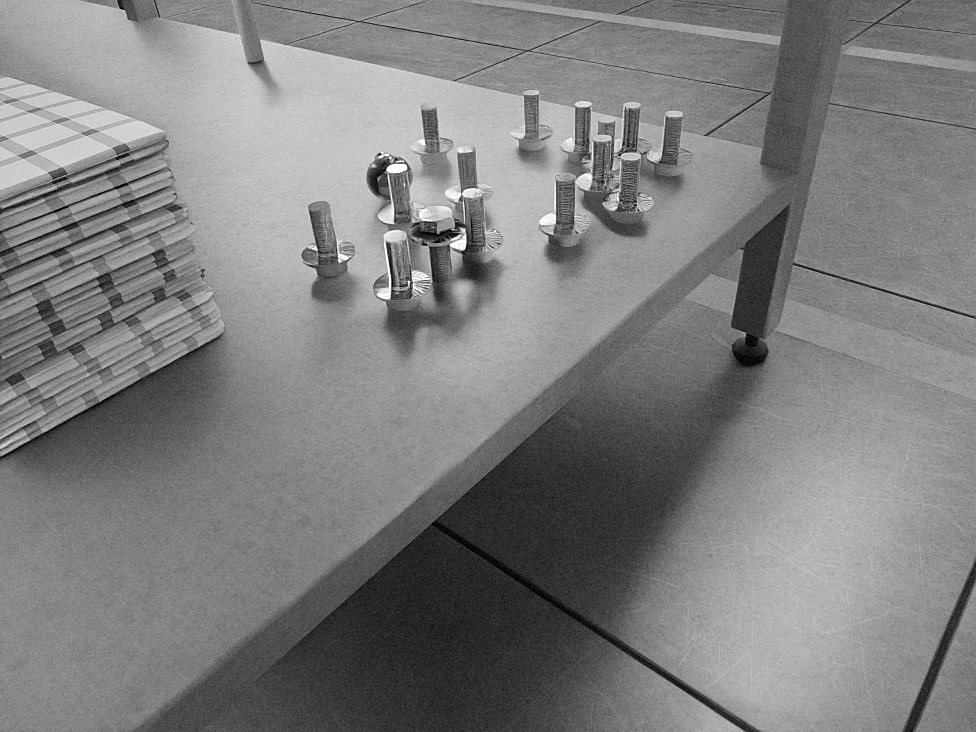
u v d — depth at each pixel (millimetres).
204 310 499
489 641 569
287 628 350
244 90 956
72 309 433
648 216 625
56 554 375
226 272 589
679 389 788
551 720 518
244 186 719
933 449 700
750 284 765
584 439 737
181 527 384
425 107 707
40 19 1352
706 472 693
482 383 463
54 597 354
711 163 702
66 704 311
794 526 639
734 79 1558
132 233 437
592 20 1996
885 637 554
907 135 1280
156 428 446
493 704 530
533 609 589
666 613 580
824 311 884
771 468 693
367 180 659
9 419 429
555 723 517
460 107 861
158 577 360
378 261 590
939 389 766
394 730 519
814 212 1081
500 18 2066
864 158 1217
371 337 509
